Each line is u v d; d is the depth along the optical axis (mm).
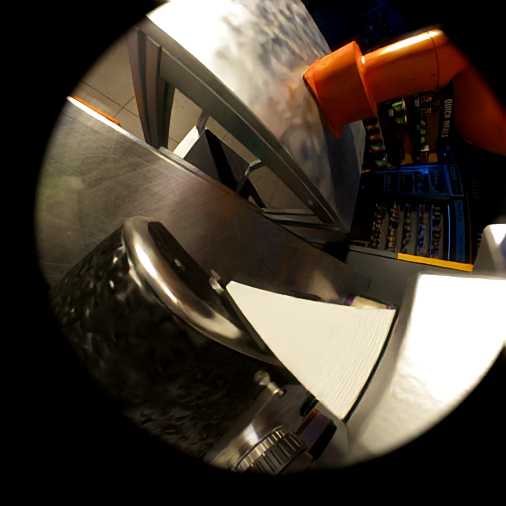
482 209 1356
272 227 119
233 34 75
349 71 125
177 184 66
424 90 108
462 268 347
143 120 148
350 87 140
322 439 73
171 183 64
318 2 769
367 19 2301
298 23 129
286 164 172
